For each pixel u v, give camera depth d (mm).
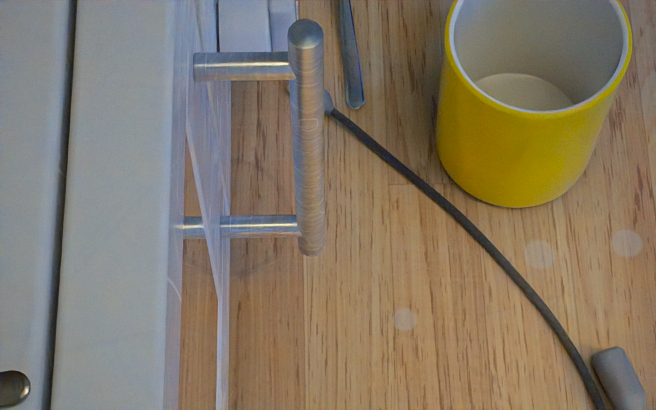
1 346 374
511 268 670
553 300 668
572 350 653
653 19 733
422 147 703
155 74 411
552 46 684
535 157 635
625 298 668
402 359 656
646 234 682
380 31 732
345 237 682
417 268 675
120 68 412
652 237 681
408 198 691
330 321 664
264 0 603
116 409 369
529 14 667
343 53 722
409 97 715
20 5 419
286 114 712
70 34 425
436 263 676
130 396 370
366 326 663
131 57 414
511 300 668
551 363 655
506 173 652
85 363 374
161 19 419
